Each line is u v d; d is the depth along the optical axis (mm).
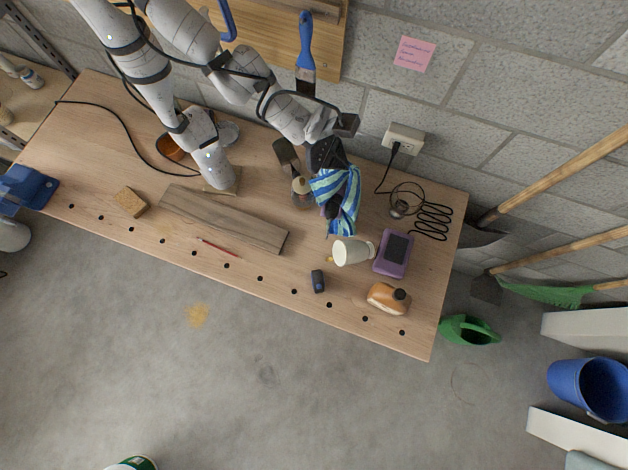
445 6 588
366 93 860
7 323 1806
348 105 926
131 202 1057
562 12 531
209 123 804
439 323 1746
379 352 1764
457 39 636
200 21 520
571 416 1670
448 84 740
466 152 928
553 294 1529
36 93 1327
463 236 1263
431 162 1031
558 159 827
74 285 1874
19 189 1024
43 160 1137
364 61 765
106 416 1664
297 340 1782
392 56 725
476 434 1643
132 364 1742
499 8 559
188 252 1034
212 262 1024
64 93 1330
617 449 1184
